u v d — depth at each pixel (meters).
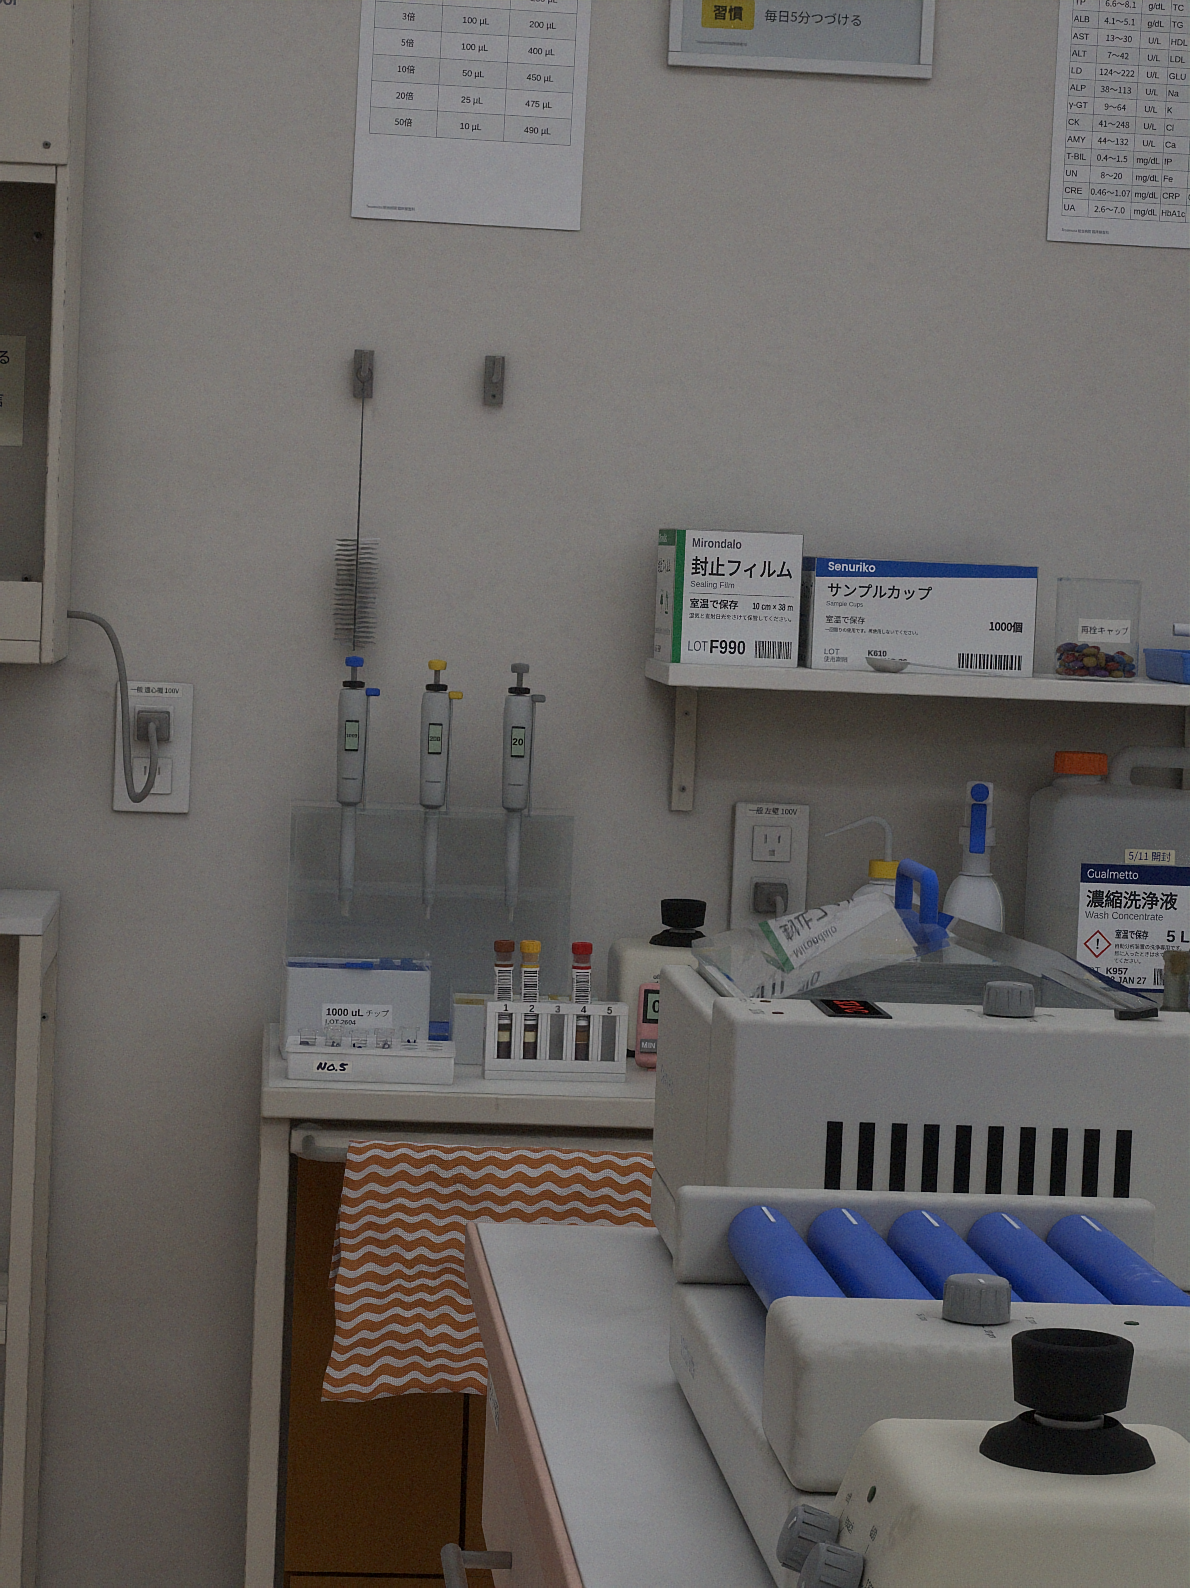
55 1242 3.686
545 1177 3.189
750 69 3.663
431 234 3.655
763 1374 1.680
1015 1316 1.523
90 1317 3.693
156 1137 3.687
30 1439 3.671
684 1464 1.727
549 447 3.677
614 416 3.680
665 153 3.668
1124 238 3.706
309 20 3.634
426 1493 3.629
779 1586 1.480
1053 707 3.731
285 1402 3.713
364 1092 3.244
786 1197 1.882
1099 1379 1.326
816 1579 1.304
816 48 3.668
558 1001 3.366
